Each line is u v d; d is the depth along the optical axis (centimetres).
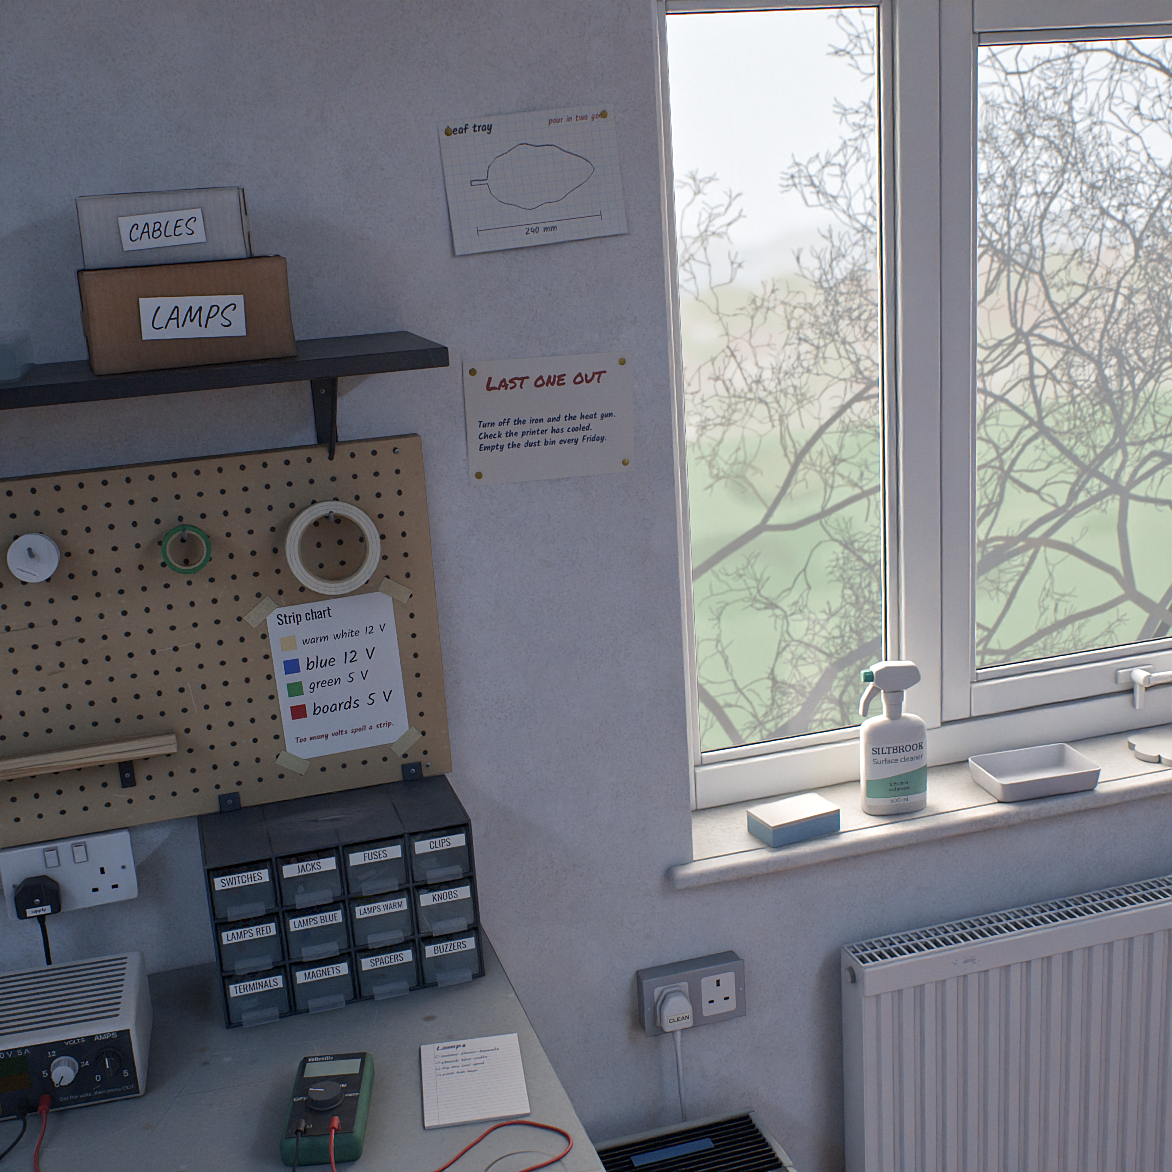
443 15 166.6
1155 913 213.3
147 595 169.3
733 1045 209.8
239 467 168.9
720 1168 192.6
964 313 211.0
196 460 167.4
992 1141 214.7
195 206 146.7
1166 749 224.1
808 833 204.8
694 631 211.4
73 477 164.0
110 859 174.1
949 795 216.0
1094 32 207.9
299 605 174.5
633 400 183.4
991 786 213.6
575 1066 203.3
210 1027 168.7
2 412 163.2
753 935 206.5
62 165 159.2
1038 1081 214.5
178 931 182.8
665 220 194.7
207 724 174.7
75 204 160.4
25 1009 157.5
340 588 169.9
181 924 182.7
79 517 165.2
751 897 205.0
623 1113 207.2
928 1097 209.5
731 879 199.5
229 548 170.7
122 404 166.6
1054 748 223.0
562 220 175.3
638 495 186.5
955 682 224.9
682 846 200.0
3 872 170.9
